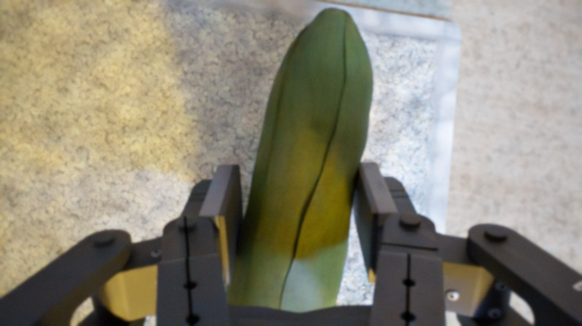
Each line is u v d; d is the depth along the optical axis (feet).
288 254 0.439
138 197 0.561
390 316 0.249
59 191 0.560
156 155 0.570
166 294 0.270
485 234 0.348
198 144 0.574
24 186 0.559
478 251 0.340
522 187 0.592
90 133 0.572
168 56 0.590
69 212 0.556
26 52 0.583
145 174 0.566
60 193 0.559
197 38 0.595
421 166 0.578
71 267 0.325
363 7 0.623
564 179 0.596
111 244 0.351
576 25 0.629
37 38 0.587
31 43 0.585
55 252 0.547
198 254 0.336
